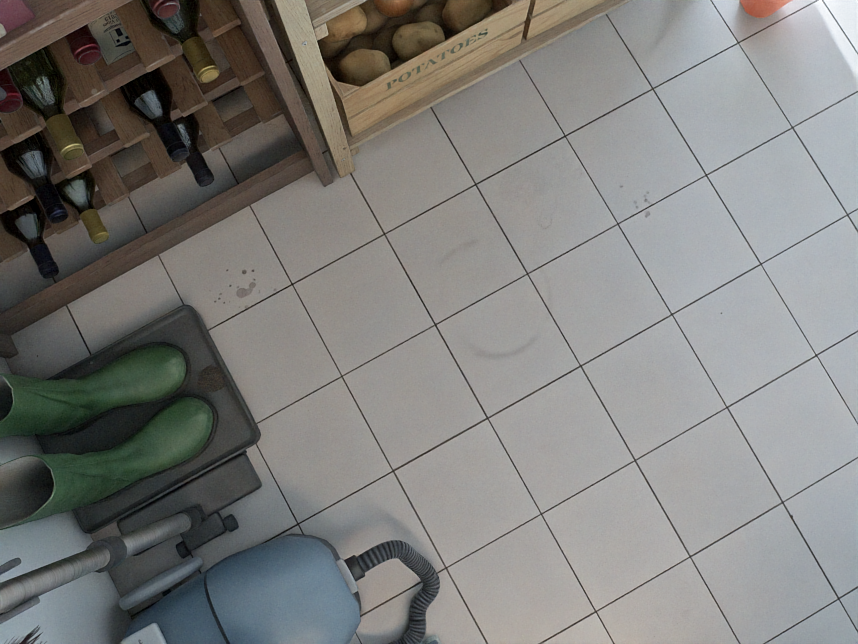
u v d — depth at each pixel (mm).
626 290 1572
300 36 1025
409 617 1477
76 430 1486
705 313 1564
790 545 1509
